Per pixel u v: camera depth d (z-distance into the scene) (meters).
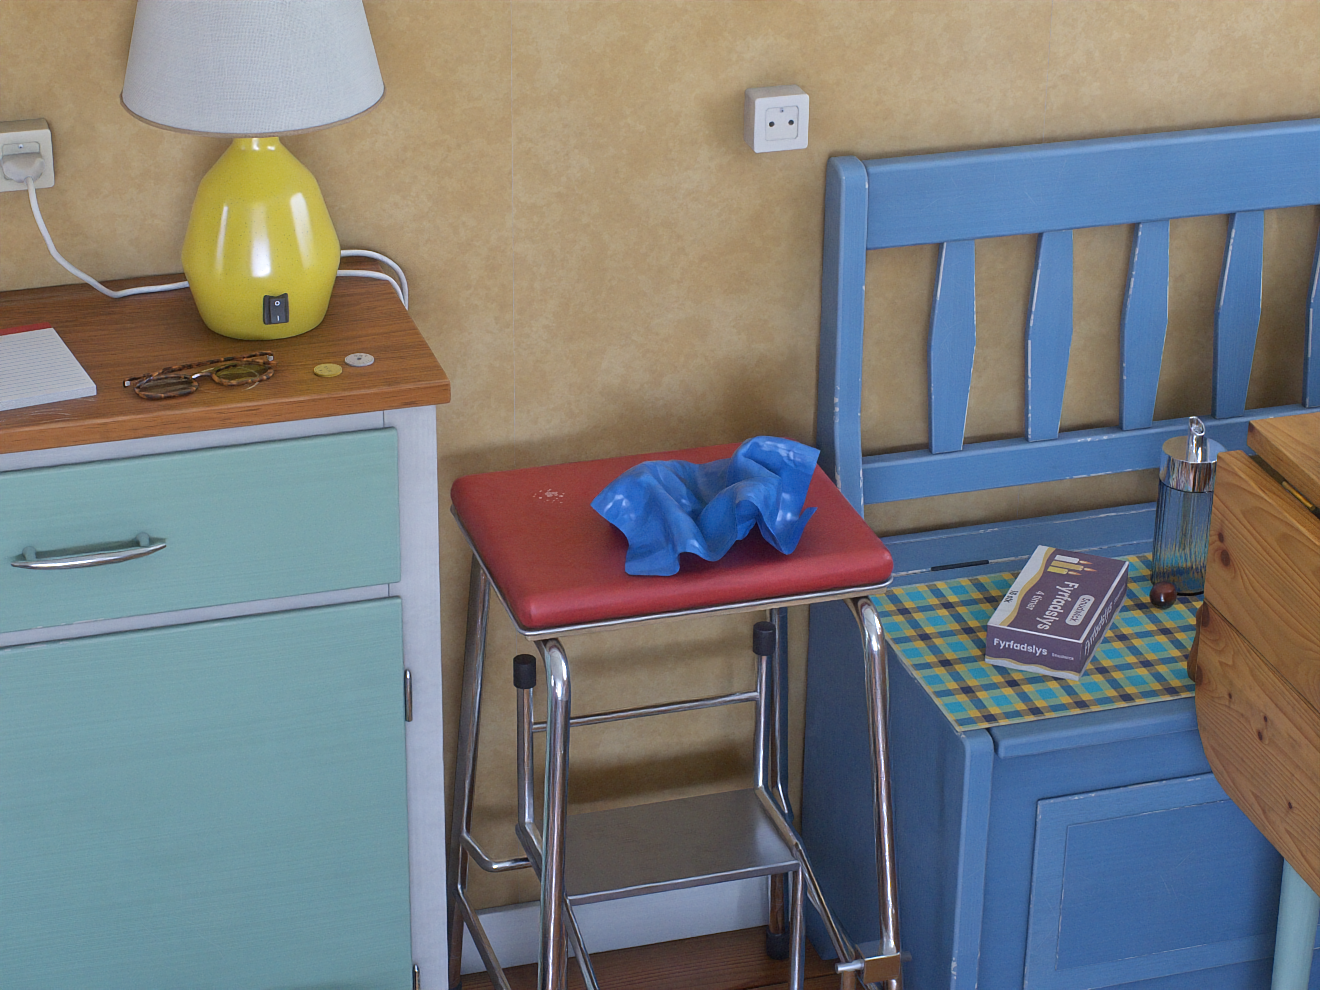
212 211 2.599
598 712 2.922
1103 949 2.892
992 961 2.868
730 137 2.884
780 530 2.739
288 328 2.637
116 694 2.606
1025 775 2.787
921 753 2.846
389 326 2.671
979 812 2.766
